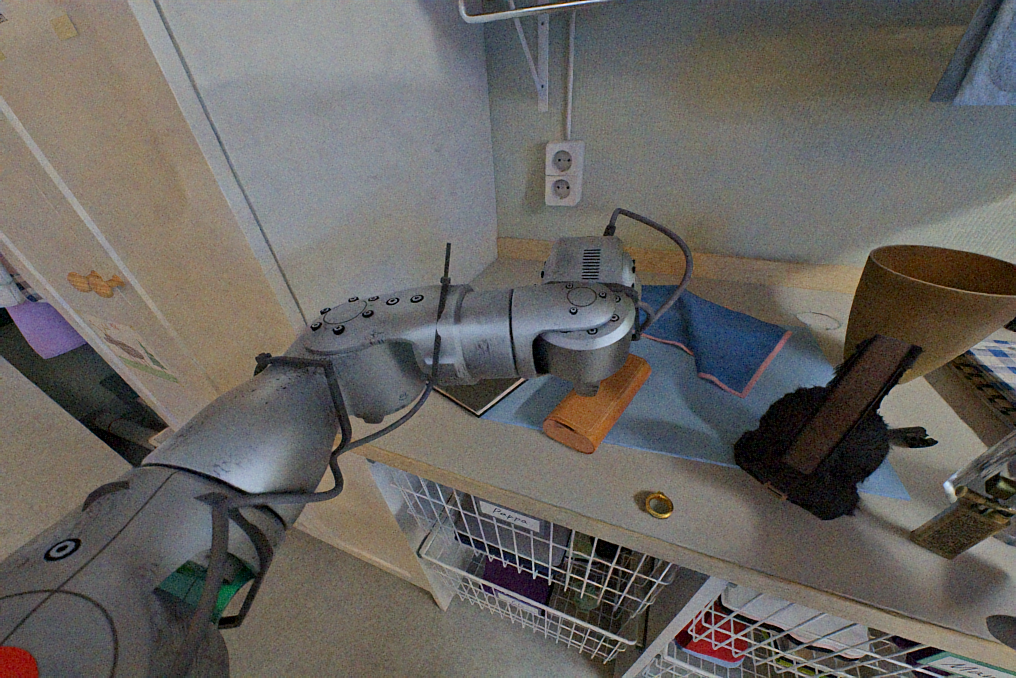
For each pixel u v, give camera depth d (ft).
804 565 0.963
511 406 1.513
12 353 4.633
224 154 1.030
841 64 1.637
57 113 1.145
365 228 1.566
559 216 2.595
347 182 1.427
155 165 1.116
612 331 0.610
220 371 1.956
